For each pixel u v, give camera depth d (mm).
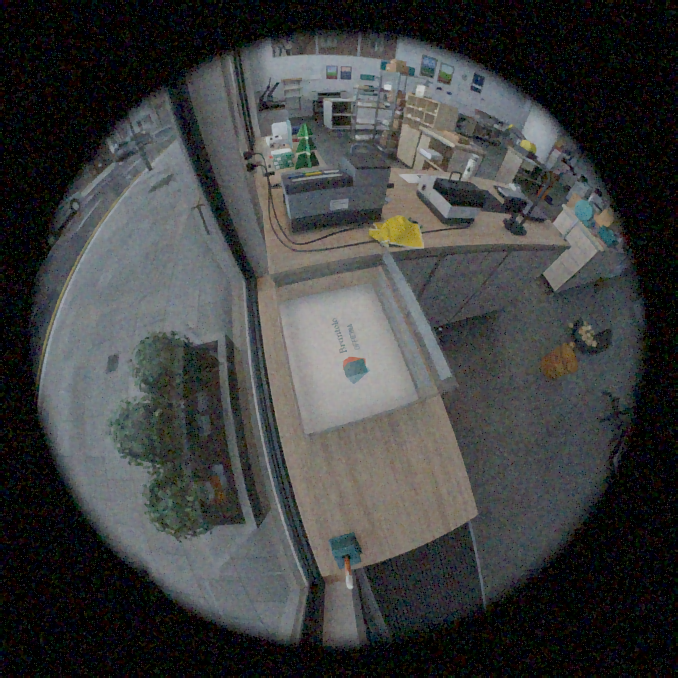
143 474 1030
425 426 447
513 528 913
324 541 335
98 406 1191
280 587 793
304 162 1807
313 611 353
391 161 3085
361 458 417
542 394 1367
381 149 3093
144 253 1994
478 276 956
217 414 909
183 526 436
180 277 1792
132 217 2482
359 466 410
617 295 2181
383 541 335
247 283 1095
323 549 327
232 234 832
